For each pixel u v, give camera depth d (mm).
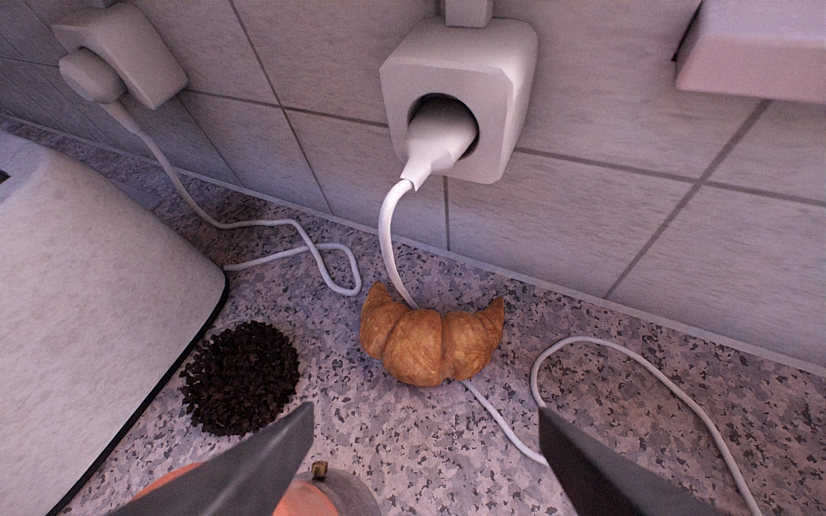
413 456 255
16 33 391
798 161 152
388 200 137
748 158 160
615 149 185
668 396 253
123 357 267
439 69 146
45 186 206
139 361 280
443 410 270
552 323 297
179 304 299
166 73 292
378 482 249
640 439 241
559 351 283
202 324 328
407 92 163
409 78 156
